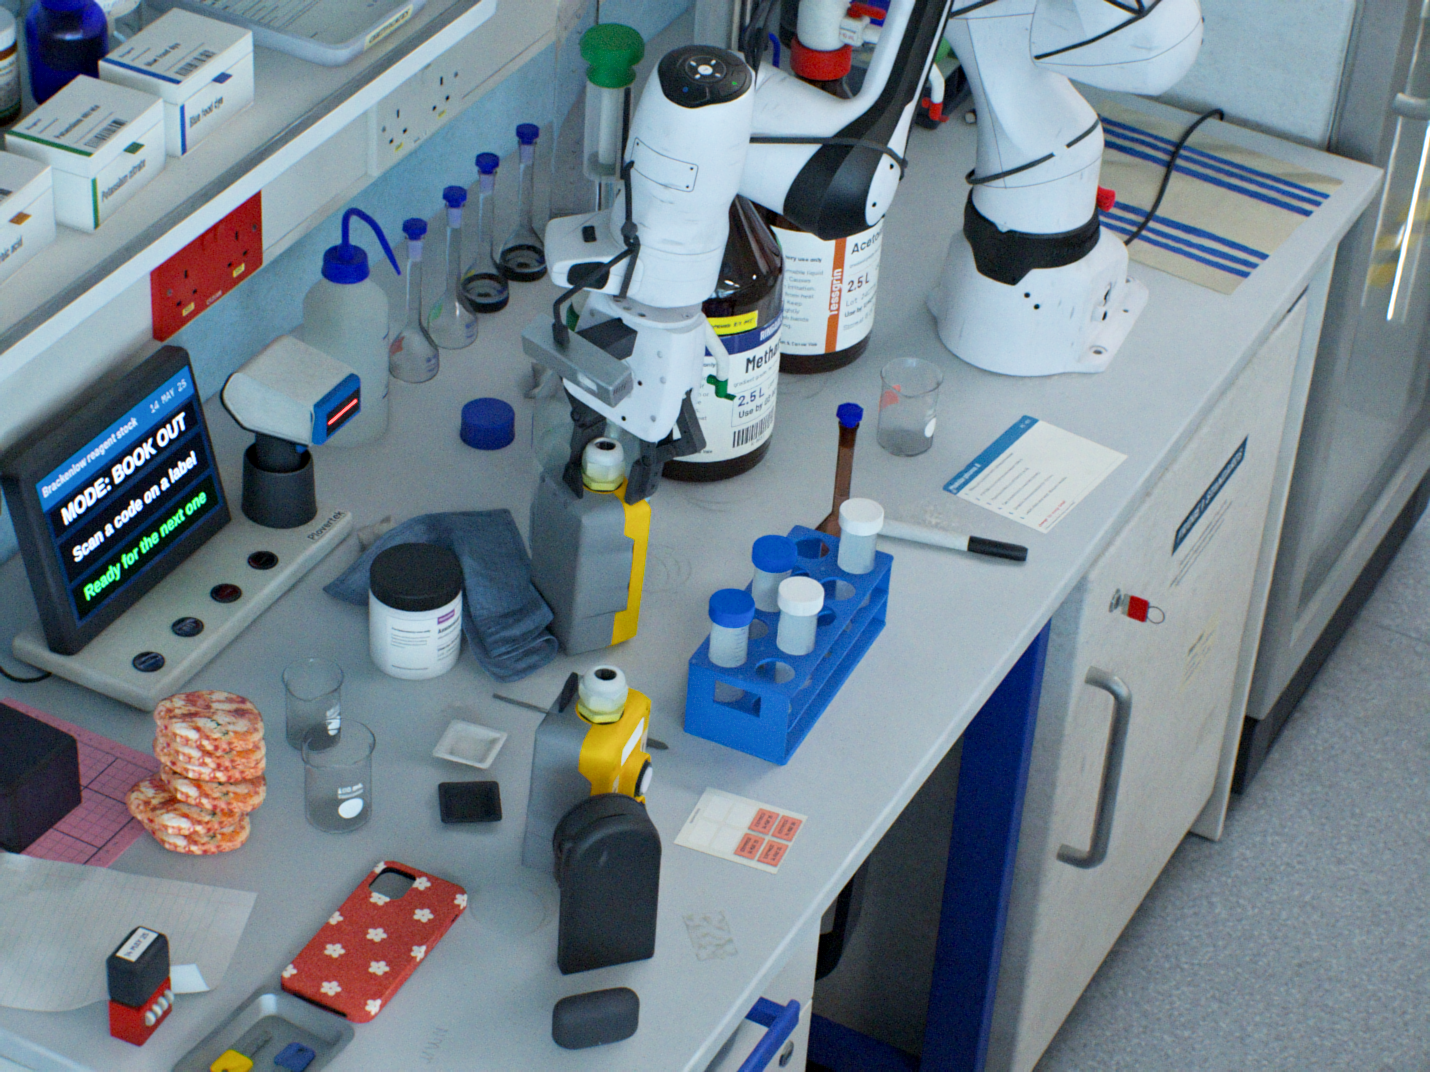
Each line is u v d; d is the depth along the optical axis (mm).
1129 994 3738
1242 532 3587
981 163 3000
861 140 2477
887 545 2848
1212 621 3594
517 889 2473
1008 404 3033
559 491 2641
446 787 2549
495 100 3275
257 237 2819
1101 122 3462
